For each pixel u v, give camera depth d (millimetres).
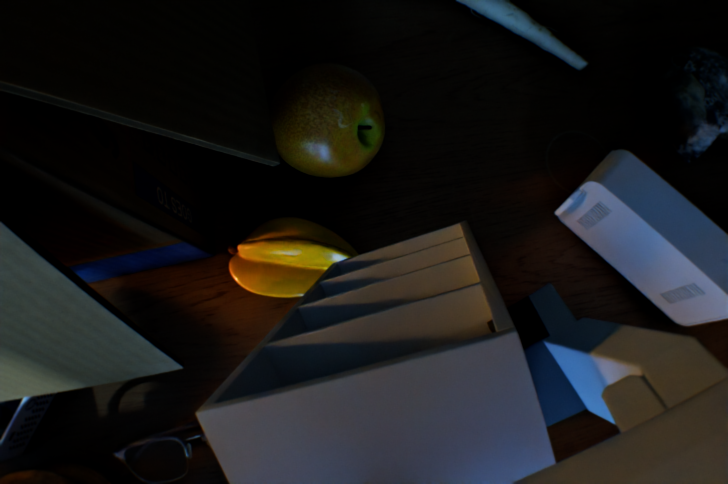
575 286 363
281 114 301
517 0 418
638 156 389
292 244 311
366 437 66
